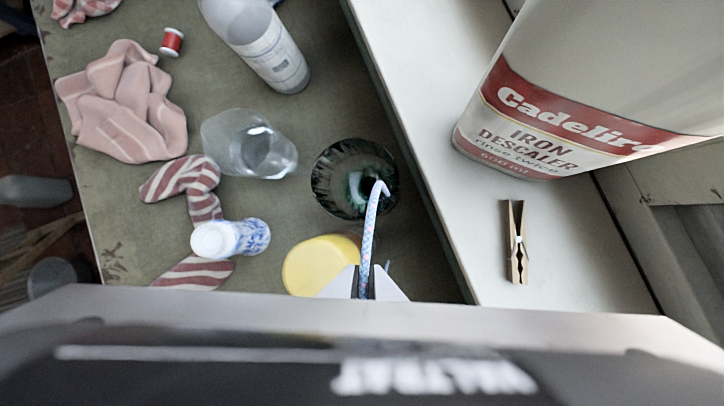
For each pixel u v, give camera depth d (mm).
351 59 480
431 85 256
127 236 509
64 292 61
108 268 508
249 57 369
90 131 485
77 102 498
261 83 499
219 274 473
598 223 229
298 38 497
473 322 57
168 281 476
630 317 61
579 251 229
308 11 498
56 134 1636
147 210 508
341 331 52
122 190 518
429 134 253
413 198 447
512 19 255
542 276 231
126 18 548
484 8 256
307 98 485
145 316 54
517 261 225
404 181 451
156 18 539
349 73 479
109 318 53
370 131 465
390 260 444
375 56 266
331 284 101
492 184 242
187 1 533
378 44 266
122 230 511
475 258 239
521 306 231
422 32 261
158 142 490
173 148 503
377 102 468
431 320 57
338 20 489
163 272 493
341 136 471
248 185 486
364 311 59
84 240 1552
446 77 255
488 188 242
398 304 62
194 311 56
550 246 232
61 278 1546
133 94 474
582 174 233
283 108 489
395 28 265
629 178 199
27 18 1503
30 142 1656
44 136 1647
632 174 195
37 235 1530
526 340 52
